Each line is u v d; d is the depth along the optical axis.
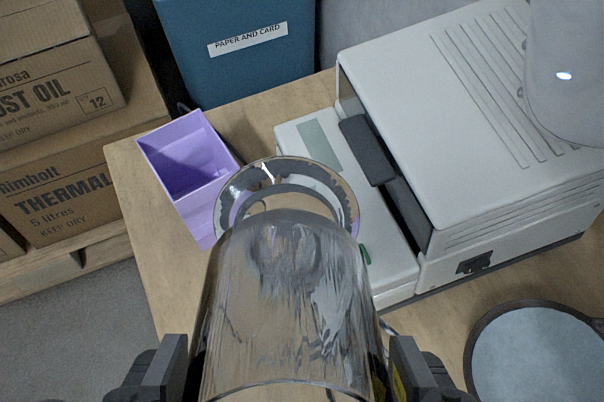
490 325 0.550
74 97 1.199
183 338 0.196
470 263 0.552
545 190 0.484
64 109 1.213
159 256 0.647
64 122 1.240
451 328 0.592
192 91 1.487
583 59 0.198
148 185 0.689
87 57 1.139
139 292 1.560
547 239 0.586
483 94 0.523
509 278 0.613
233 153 0.703
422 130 0.509
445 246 0.504
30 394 1.458
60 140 1.246
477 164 0.490
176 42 1.335
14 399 1.455
